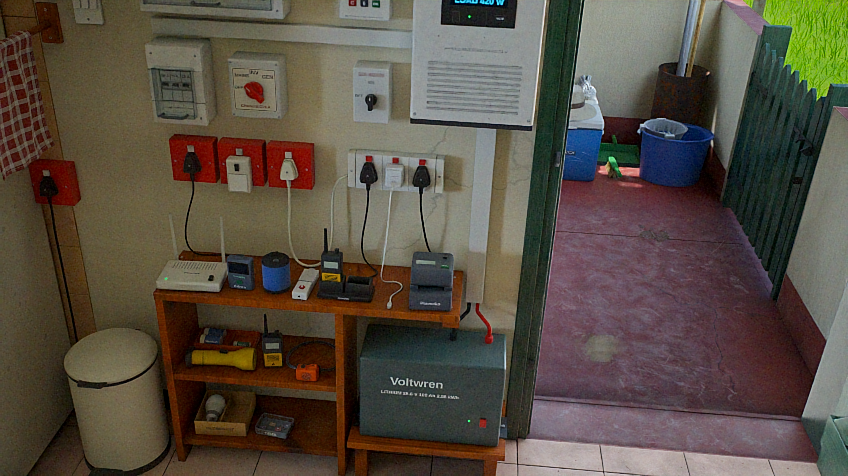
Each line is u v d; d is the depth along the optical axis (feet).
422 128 6.976
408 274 7.506
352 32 6.537
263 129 7.103
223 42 6.763
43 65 6.983
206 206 7.518
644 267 11.698
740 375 9.576
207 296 7.068
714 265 11.820
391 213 7.393
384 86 6.575
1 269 6.993
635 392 9.234
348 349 7.543
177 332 7.562
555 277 11.369
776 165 11.368
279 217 7.509
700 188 14.145
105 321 8.251
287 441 7.927
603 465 8.211
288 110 7.000
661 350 9.954
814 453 8.471
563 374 9.475
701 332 10.321
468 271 7.505
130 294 8.066
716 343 10.123
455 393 7.404
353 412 8.227
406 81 6.790
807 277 9.982
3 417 7.187
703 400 9.153
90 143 7.311
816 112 10.036
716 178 14.024
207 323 8.157
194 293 7.102
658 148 13.894
